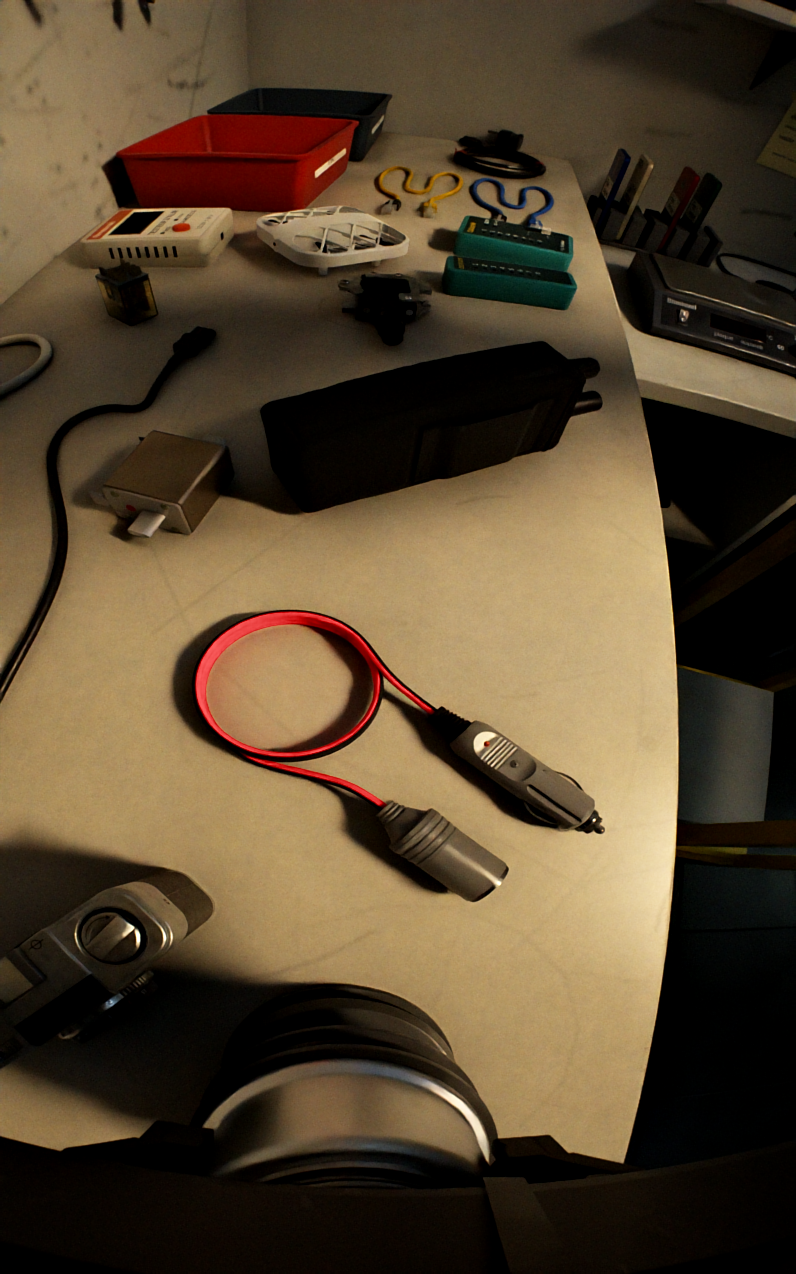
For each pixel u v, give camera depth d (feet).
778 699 4.115
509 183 1.789
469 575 0.914
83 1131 0.505
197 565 0.880
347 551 0.914
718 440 3.007
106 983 0.440
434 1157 0.284
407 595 0.889
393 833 0.678
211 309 1.189
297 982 0.636
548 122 1.937
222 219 1.251
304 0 1.379
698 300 1.780
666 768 0.802
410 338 1.183
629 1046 0.618
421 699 0.779
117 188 1.426
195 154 1.230
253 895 0.681
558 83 1.711
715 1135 2.606
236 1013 0.610
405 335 1.187
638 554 0.967
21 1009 0.412
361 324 1.195
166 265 1.267
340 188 1.612
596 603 0.914
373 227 1.264
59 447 0.967
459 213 1.569
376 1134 0.298
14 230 1.106
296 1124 0.313
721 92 1.562
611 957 0.676
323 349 1.140
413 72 1.748
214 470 0.870
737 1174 0.197
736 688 3.217
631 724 0.828
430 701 0.817
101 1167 0.206
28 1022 0.407
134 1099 0.539
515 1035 0.622
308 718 0.791
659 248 2.183
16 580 0.842
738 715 3.140
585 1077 0.596
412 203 1.581
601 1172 0.258
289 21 1.490
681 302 1.777
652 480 1.053
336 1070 0.404
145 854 0.689
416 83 1.808
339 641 0.845
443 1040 0.571
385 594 0.886
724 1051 2.909
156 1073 0.560
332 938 0.666
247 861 0.700
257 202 1.424
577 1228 0.167
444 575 0.910
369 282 1.180
